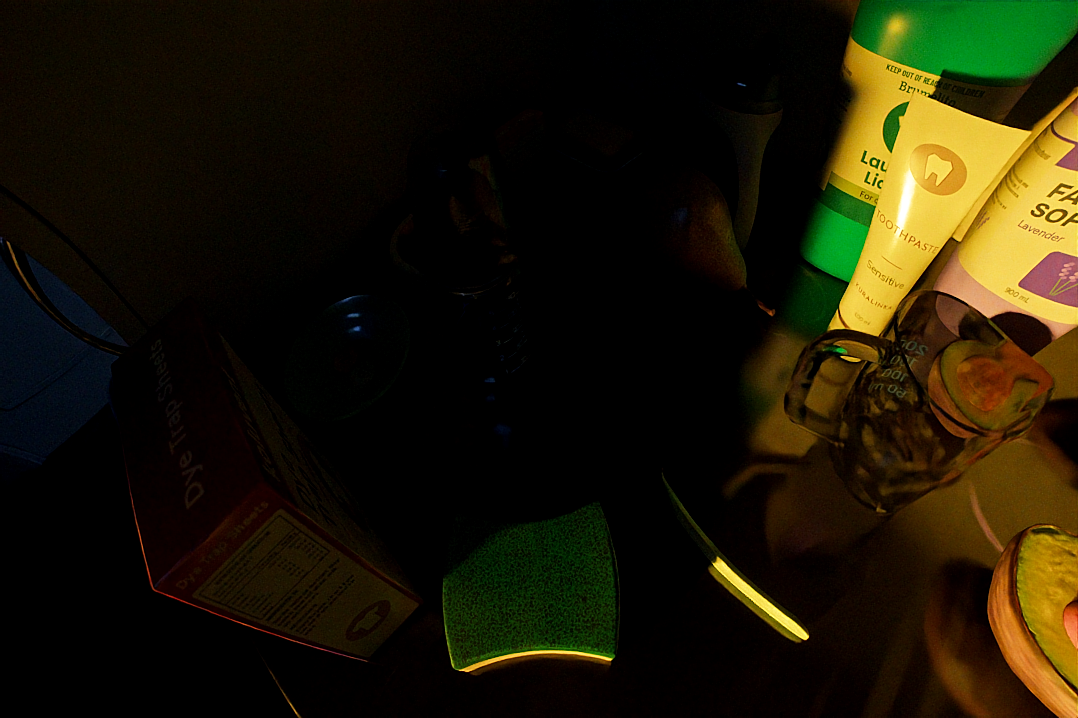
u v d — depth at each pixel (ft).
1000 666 0.570
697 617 0.700
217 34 0.736
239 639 3.293
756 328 1.024
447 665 0.690
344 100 1.058
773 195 1.304
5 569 3.731
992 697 0.551
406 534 0.825
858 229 0.961
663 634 0.691
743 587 0.696
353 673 0.684
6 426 4.119
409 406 0.987
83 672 3.133
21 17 0.546
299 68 0.921
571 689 0.657
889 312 0.812
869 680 0.592
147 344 0.475
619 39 1.590
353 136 1.129
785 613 0.659
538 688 0.662
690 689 0.637
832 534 0.743
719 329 1.032
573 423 0.930
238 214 0.954
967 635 0.598
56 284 4.012
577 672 0.671
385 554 0.724
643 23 1.484
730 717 0.603
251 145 0.910
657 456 0.872
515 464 0.890
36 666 3.198
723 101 0.935
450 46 1.244
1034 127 0.881
